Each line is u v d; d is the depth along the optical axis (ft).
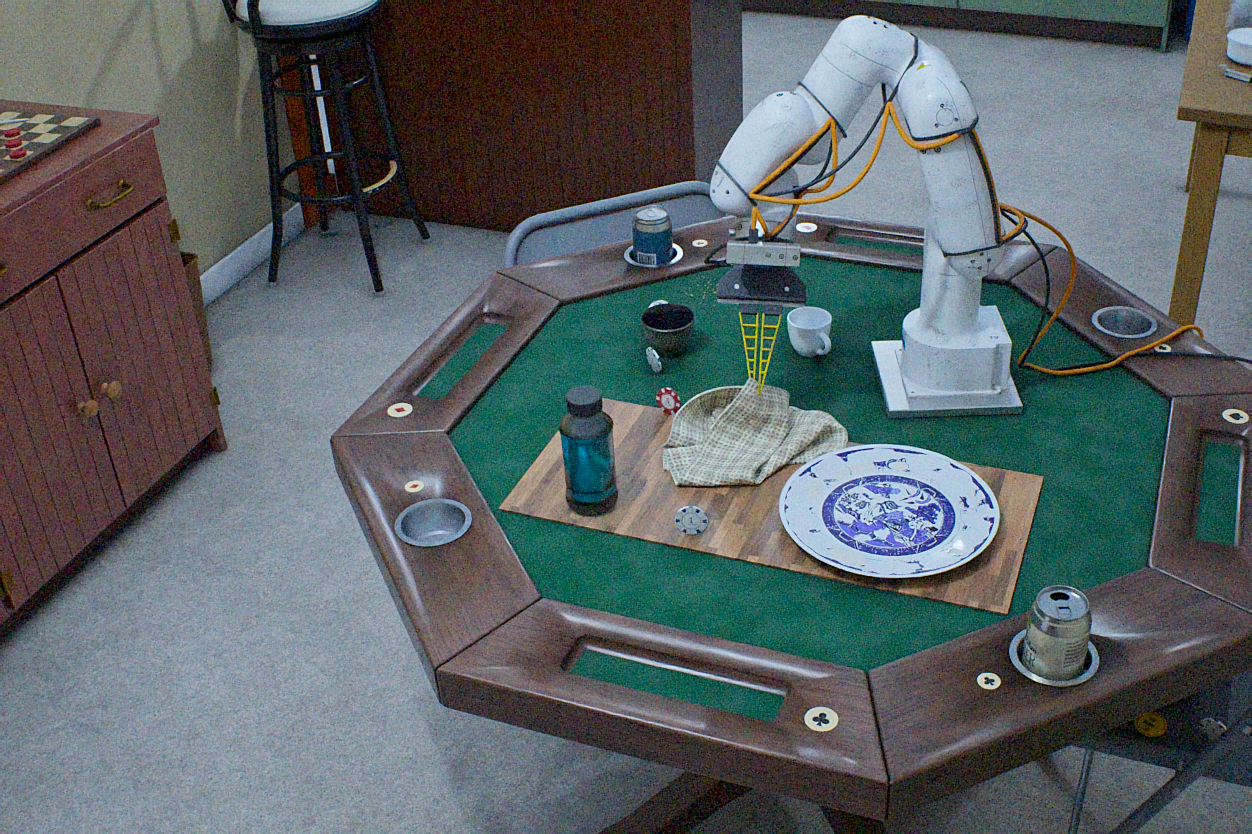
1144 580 5.265
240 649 8.854
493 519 5.753
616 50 12.216
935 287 6.169
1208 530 5.573
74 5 10.565
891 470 5.909
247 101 12.791
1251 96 9.436
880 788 4.528
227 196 12.764
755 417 6.027
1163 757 5.947
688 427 6.171
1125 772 7.708
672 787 7.291
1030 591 5.294
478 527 5.713
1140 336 6.740
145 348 9.581
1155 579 5.267
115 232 9.141
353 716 8.329
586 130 12.750
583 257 7.667
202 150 12.316
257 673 8.665
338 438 6.293
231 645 8.888
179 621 9.098
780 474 5.970
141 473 9.755
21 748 8.184
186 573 9.510
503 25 12.480
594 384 6.644
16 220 8.269
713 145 12.934
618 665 5.084
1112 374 6.536
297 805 7.763
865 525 5.611
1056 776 7.712
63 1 10.452
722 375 6.665
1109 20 17.309
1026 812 7.512
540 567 5.537
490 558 5.544
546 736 8.140
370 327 12.238
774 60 17.465
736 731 4.722
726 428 6.072
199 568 9.550
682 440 6.101
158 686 8.595
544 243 7.987
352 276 13.057
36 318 8.560
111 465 9.444
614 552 5.597
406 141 13.536
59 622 9.127
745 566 5.492
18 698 8.540
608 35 12.166
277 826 7.640
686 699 4.927
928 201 13.899
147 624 9.083
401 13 12.796
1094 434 6.136
